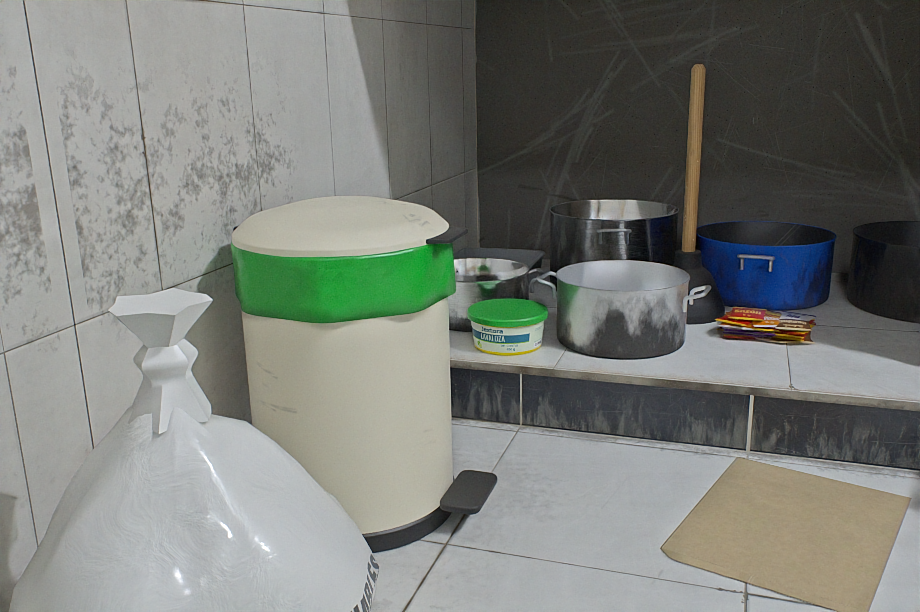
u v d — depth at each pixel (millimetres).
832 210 1766
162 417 599
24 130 743
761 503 1064
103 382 855
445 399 1015
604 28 1813
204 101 982
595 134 1878
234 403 1082
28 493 774
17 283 746
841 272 1793
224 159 1026
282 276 894
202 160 985
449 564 956
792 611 863
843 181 1745
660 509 1062
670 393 1224
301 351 915
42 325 776
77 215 807
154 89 899
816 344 1354
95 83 818
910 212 1722
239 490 600
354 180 1370
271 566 579
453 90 1796
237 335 1078
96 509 575
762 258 1479
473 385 1322
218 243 1026
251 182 1085
